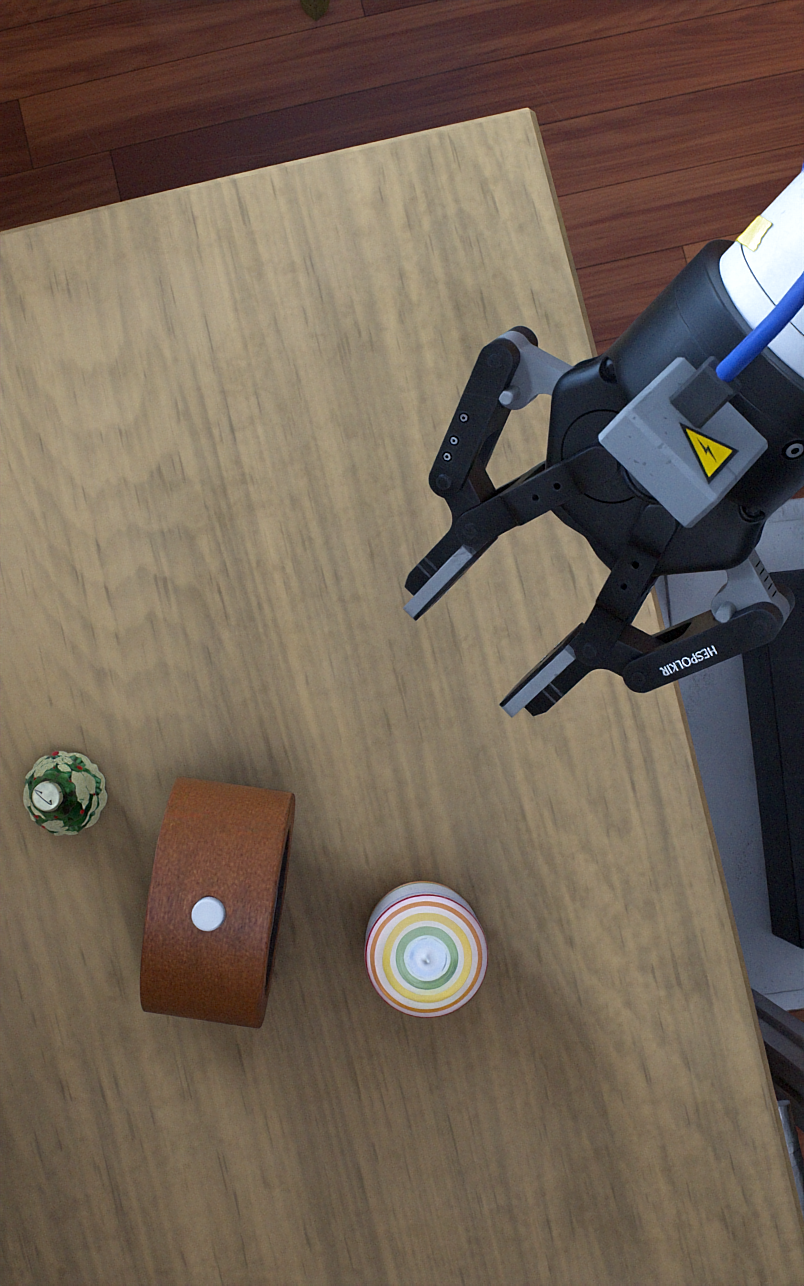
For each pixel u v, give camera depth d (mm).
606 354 569
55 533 813
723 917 805
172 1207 798
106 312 818
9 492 814
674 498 487
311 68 1638
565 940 804
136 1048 801
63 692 809
